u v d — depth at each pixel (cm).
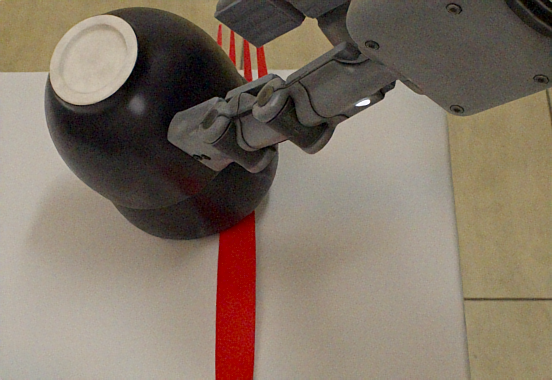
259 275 50.8
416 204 53.4
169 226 50.8
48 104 47.5
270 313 49.2
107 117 45.7
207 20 200.1
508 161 172.7
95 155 46.6
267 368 47.2
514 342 149.2
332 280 50.4
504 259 159.1
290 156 56.0
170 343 48.3
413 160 55.5
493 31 32.7
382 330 48.4
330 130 40.1
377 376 46.8
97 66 46.1
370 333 48.3
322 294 49.9
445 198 53.6
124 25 46.0
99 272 51.2
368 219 52.9
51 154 56.8
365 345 47.9
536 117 179.3
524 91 34.6
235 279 50.1
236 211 51.0
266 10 45.7
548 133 176.6
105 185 47.8
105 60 46.1
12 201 54.6
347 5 45.4
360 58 37.6
